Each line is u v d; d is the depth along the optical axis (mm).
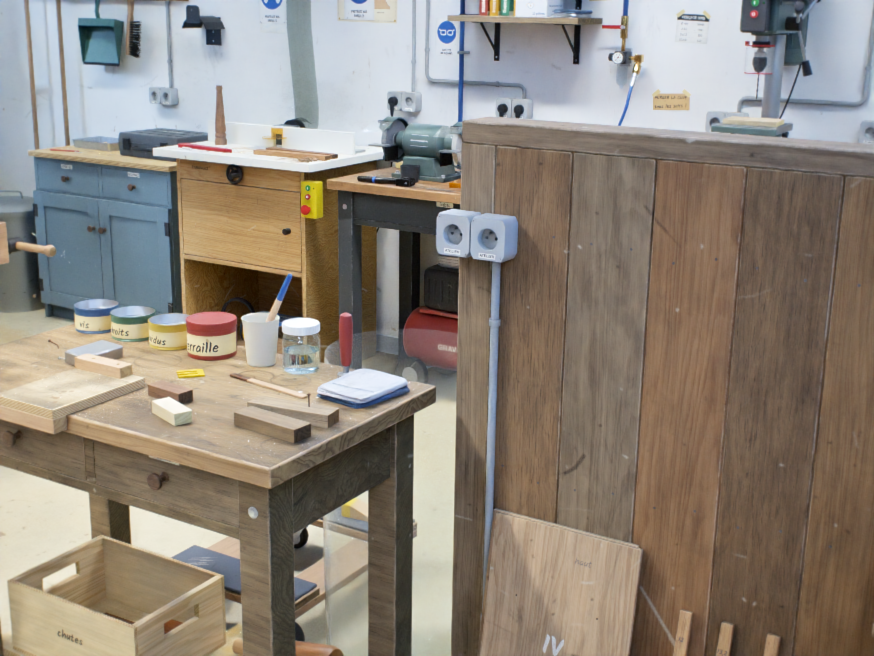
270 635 1977
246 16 5252
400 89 4922
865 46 3947
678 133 1973
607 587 2150
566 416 2154
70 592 2596
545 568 2211
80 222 5453
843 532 1932
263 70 5270
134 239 5297
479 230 2107
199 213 4903
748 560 2031
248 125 4991
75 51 5845
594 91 4480
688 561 2091
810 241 1856
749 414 1972
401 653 2368
